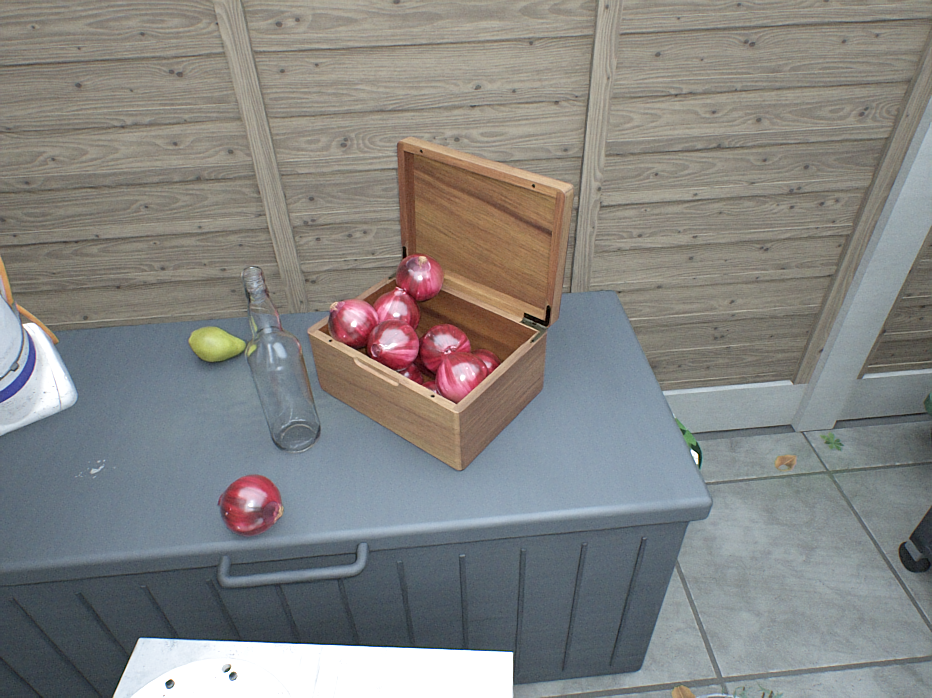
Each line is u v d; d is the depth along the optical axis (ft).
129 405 3.461
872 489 5.179
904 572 4.625
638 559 3.220
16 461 3.178
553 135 3.897
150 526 2.871
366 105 3.671
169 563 2.813
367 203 4.068
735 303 4.864
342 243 4.233
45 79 3.441
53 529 2.871
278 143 3.772
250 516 2.671
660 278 4.654
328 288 4.445
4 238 3.975
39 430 3.335
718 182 4.205
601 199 4.188
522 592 3.316
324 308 4.525
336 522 2.865
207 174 3.839
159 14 3.302
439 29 3.455
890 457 5.417
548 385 3.504
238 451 3.195
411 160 3.353
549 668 3.925
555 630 3.627
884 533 4.871
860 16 3.615
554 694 4.050
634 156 4.036
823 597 4.492
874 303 4.798
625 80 3.730
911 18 3.659
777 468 5.353
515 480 3.019
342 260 4.295
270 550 2.821
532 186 2.896
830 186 4.285
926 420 5.777
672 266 4.597
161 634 3.267
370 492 2.986
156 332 3.941
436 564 3.099
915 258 4.675
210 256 4.203
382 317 3.284
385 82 3.613
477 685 2.505
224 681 1.628
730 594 4.527
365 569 3.069
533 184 2.887
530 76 3.666
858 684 4.048
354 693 2.493
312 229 4.149
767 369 5.334
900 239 4.450
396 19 3.419
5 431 2.212
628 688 4.069
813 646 4.237
